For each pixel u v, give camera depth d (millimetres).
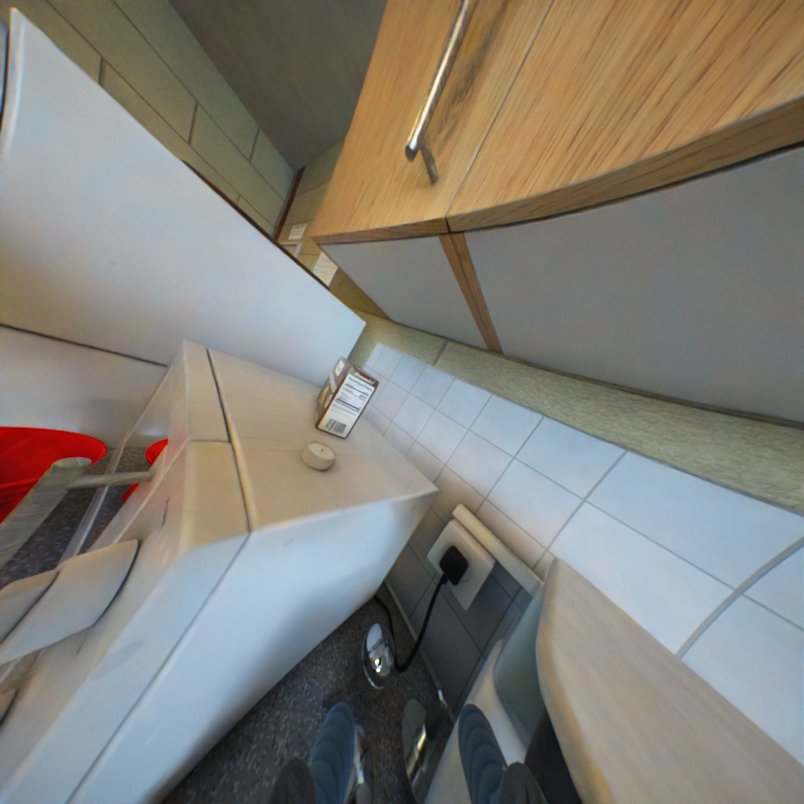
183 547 125
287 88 1466
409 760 306
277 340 586
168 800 234
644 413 326
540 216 180
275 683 279
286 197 2081
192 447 185
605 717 109
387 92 378
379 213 311
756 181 134
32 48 337
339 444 334
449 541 376
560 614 151
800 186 133
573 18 195
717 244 157
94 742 149
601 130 156
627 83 157
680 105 137
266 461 209
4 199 353
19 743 143
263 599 186
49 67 343
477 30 266
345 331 702
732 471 285
